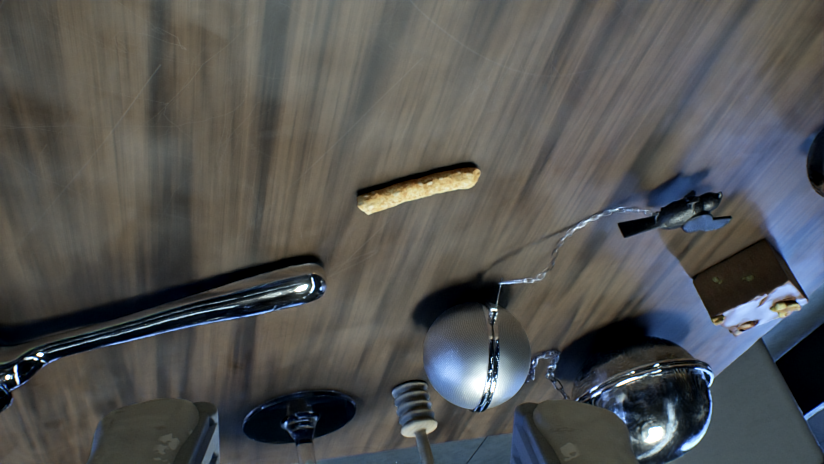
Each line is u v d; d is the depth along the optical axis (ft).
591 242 1.176
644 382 1.370
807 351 8.915
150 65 0.726
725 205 1.178
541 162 0.985
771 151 1.086
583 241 1.168
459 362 1.128
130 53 0.710
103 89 0.736
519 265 1.182
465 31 0.780
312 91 0.798
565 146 0.969
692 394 1.375
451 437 1.731
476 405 1.158
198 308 1.007
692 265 1.315
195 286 1.032
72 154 0.793
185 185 0.869
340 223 0.992
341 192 0.942
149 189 0.861
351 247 1.041
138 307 1.042
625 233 1.078
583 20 0.804
